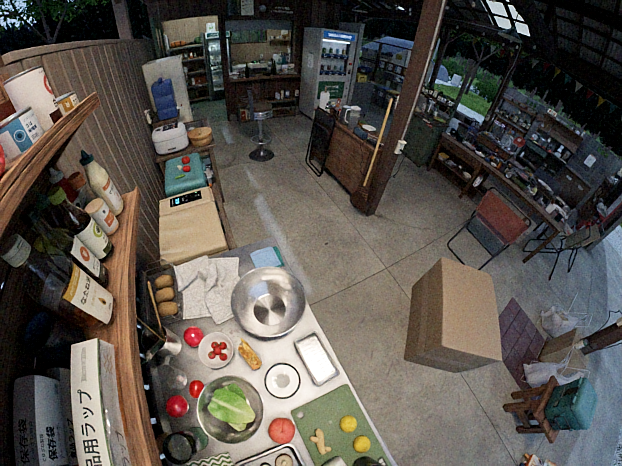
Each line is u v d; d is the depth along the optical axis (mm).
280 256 974
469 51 35306
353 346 1463
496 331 1013
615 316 1230
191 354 668
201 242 1043
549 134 3354
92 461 129
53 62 383
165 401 543
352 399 586
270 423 508
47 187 379
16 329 186
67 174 492
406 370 1322
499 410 992
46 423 129
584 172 2747
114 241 443
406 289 1789
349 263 1963
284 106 4354
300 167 2979
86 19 16649
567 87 18259
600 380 799
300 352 701
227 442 434
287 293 832
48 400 154
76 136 565
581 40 1057
